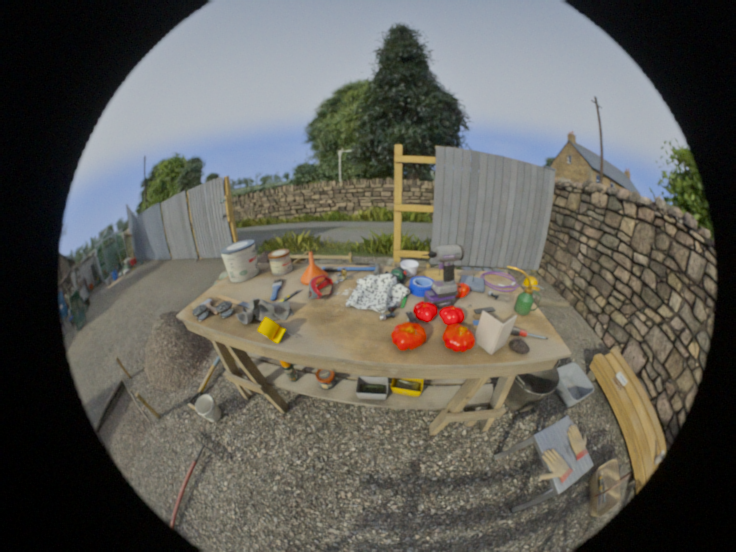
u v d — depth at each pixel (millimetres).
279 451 786
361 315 767
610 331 1274
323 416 1066
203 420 782
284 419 999
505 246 2887
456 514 472
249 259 1001
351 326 707
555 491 263
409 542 346
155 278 2804
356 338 652
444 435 950
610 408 677
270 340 615
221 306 683
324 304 829
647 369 569
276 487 564
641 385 576
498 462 717
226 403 984
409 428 1013
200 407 800
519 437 827
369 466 780
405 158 2500
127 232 3722
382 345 625
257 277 1055
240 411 962
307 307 805
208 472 458
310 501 542
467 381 761
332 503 555
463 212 2743
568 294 2162
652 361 532
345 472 742
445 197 2677
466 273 1107
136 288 2288
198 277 2832
